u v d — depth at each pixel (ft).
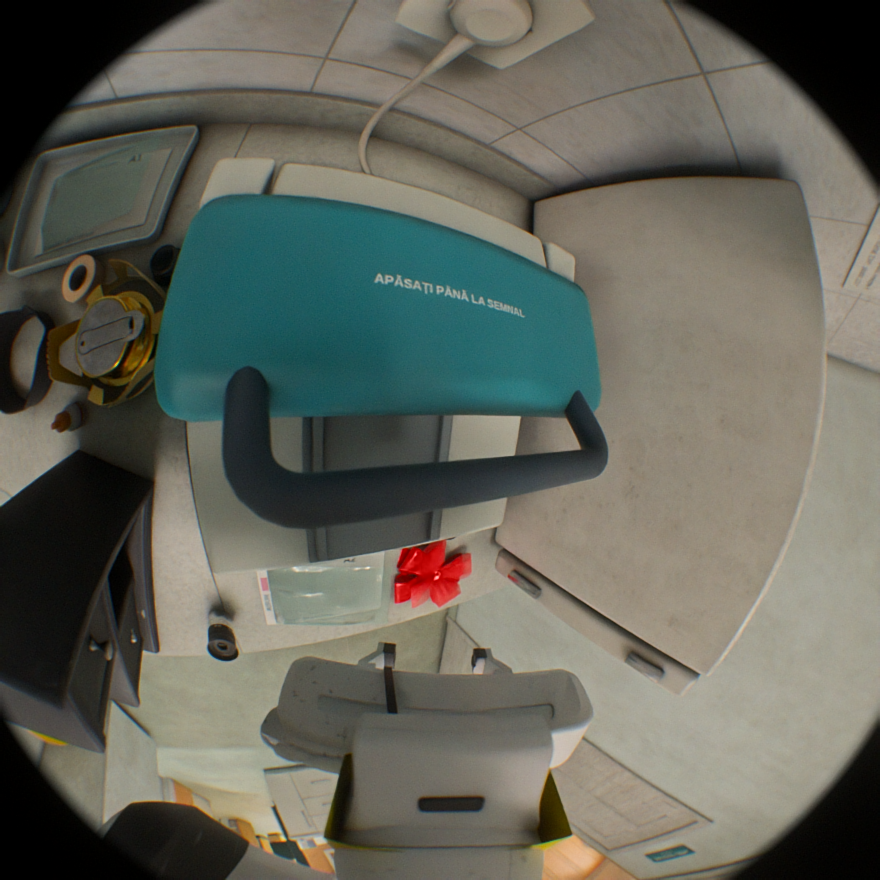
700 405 0.641
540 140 0.638
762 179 0.230
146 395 0.596
